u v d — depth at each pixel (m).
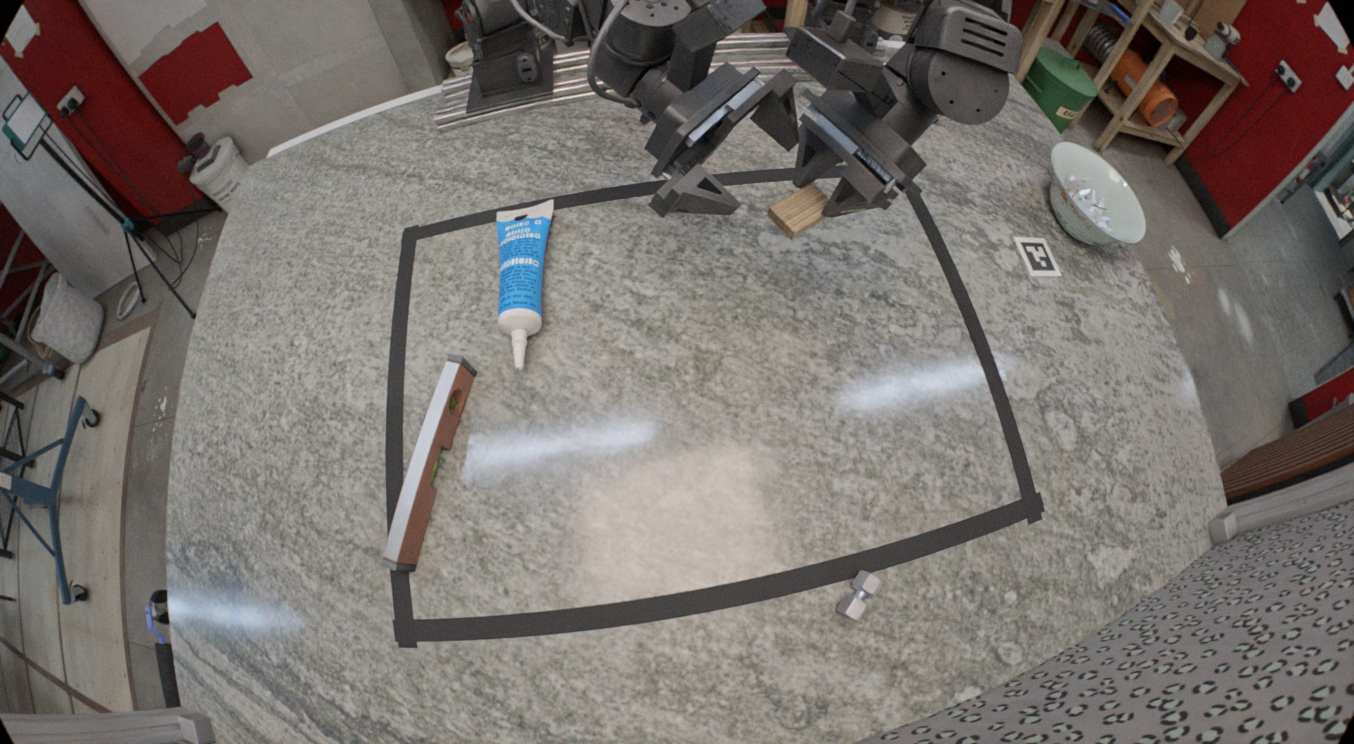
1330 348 1.331
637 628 0.434
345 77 1.446
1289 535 0.259
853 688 0.406
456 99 0.714
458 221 0.609
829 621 0.432
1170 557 0.423
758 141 0.654
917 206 0.613
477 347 0.541
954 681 0.401
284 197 0.655
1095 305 0.560
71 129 0.786
